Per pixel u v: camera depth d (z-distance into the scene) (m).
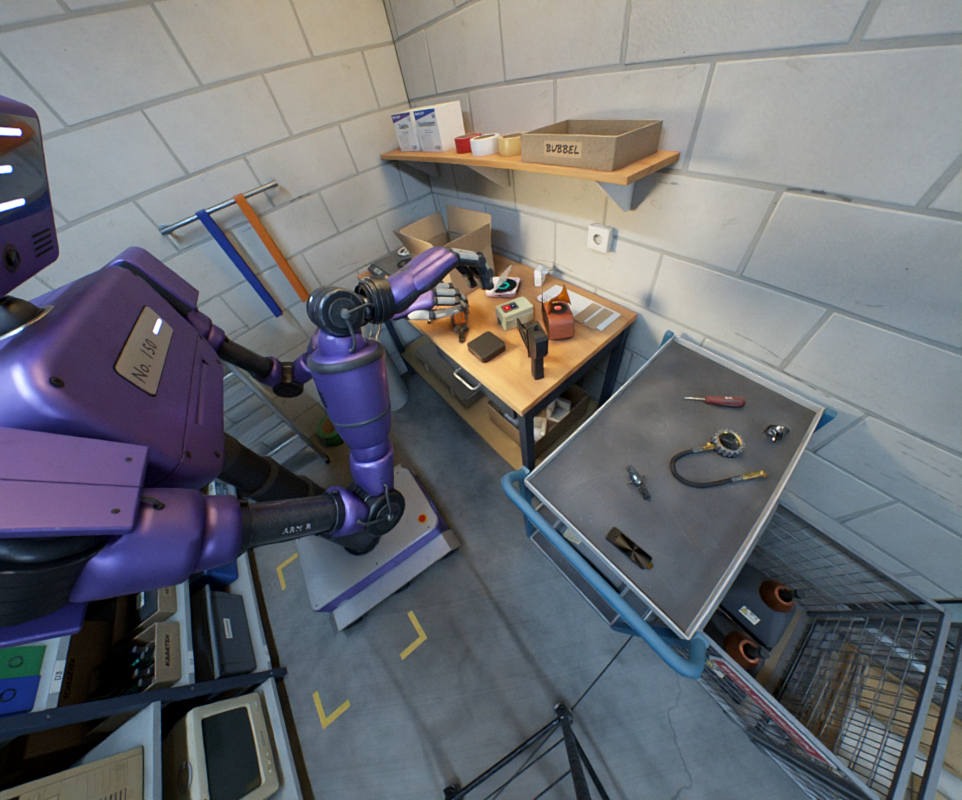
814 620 1.005
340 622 1.167
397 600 1.338
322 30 1.008
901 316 0.519
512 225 1.329
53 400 0.289
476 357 1.042
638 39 0.594
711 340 0.900
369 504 0.624
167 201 1.011
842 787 0.528
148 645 0.873
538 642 1.149
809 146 0.496
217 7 0.825
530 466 1.244
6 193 0.316
